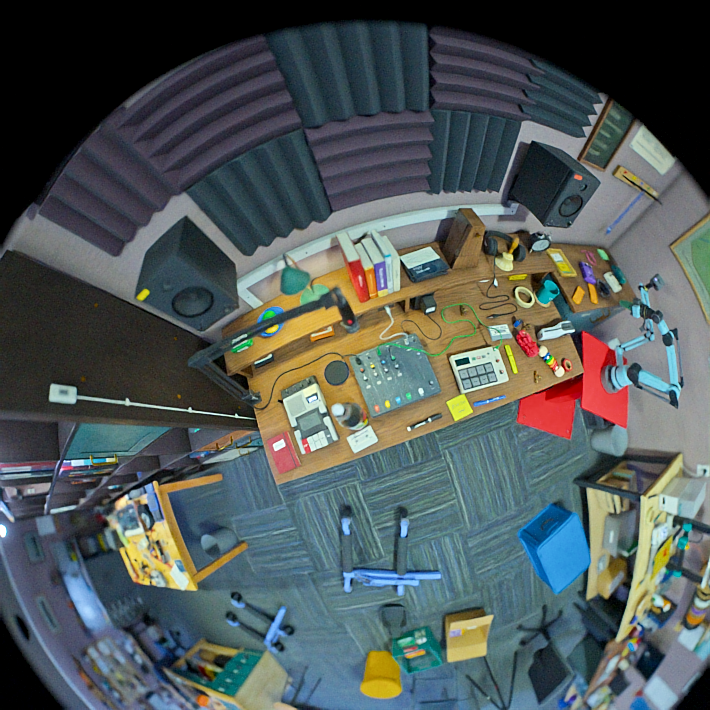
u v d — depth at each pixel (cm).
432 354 85.0
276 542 169.2
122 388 37.3
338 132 20.7
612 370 74.3
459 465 154.1
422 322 85.6
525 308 80.0
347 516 149.7
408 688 151.6
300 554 166.6
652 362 72.3
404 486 158.3
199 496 179.8
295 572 167.0
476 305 82.9
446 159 32.3
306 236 55.7
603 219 42.9
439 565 153.8
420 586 155.0
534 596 141.6
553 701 116.6
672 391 39.3
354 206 48.8
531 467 147.1
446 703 102.6
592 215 43.4
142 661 122.8
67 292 15.0
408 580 141.2
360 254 56.4
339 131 20.6
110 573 161.8
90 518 183.9
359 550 161.1
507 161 28.1
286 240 54.4
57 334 15.2
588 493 122.3
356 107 14.9
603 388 82.7
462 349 83.6
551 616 136.9
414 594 155.3
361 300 72.2
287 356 91.9
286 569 168.0
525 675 133.9
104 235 15.1
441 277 70.6
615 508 100.0
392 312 87.0
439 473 155.6
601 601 111.8
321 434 84.2
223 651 162.0
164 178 14.1
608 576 105.2
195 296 39.4
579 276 69.8
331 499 164.2
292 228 49.0
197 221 32.6
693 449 45.3
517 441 149.0
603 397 82.7
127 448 53.9
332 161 30.3
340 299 48.8
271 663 160.9
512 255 66.4
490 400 81.1
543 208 34.6
